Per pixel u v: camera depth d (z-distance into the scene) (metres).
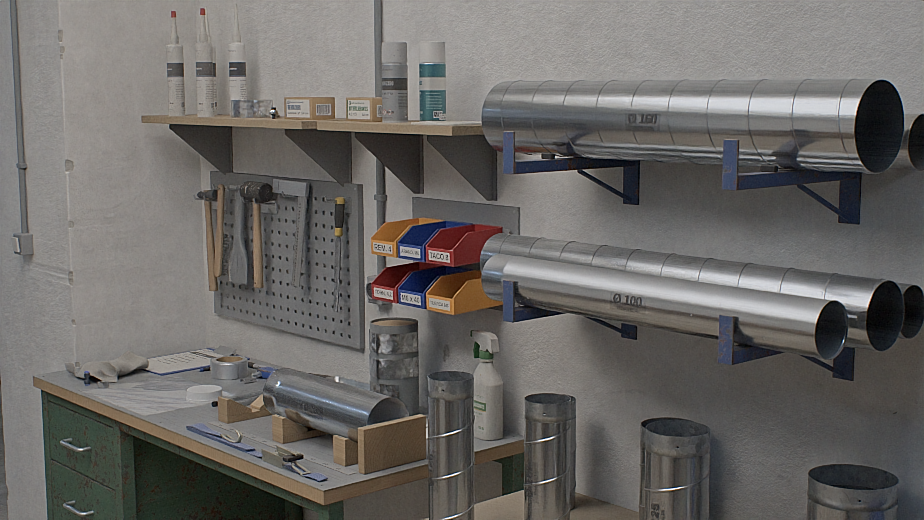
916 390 2.373
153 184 4.103
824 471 2.408
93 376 3.828
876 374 2.432
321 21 3.638
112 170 4.005
